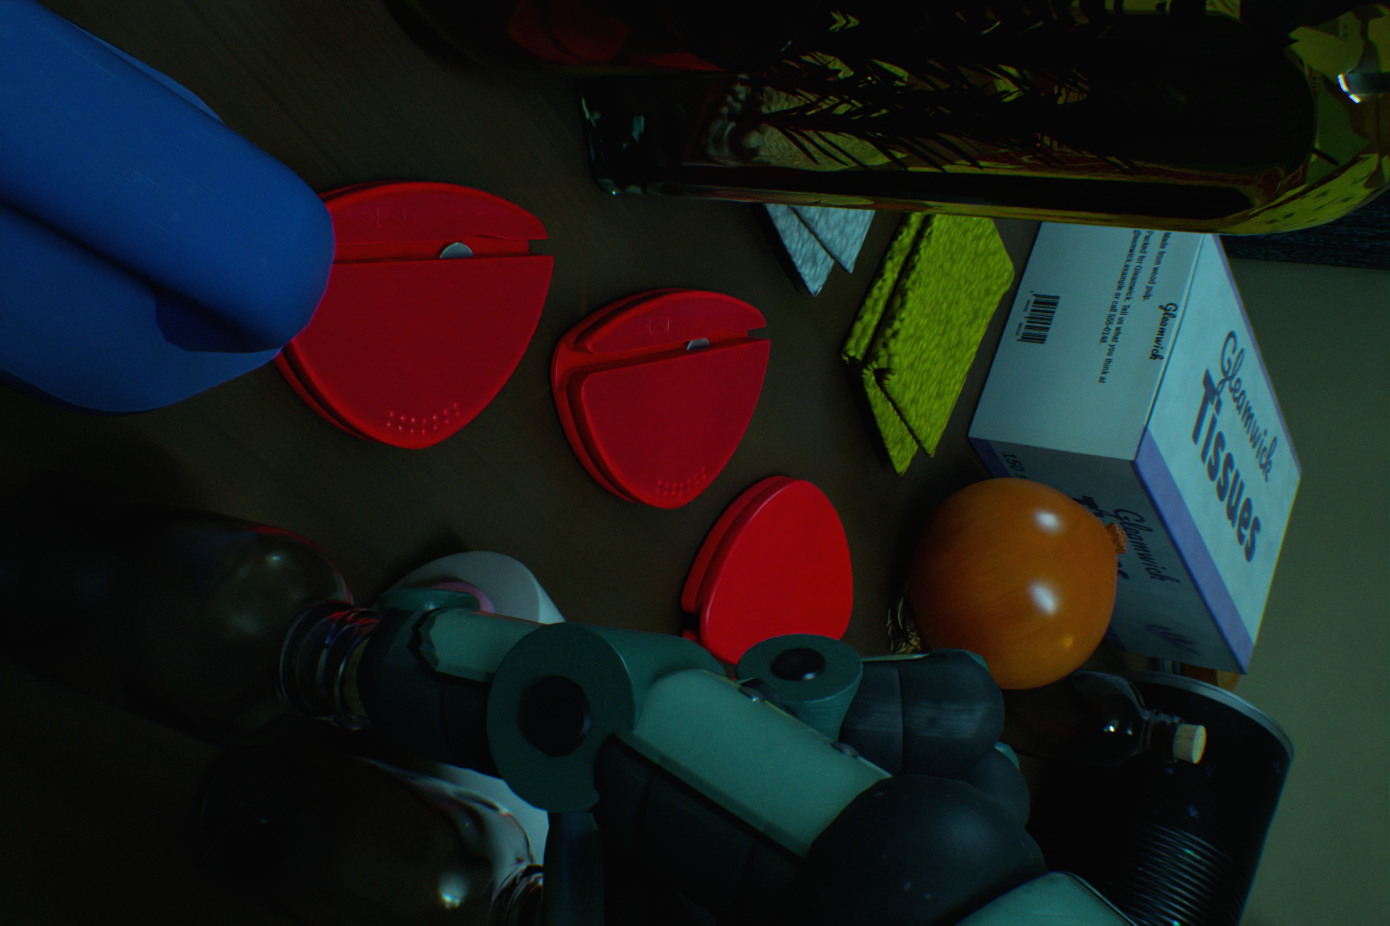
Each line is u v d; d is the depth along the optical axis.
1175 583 0.716
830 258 0.533
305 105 0.360
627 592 0.485
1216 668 0.801
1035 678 0.600
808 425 0.557
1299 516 1.432
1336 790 1.294
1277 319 1.545
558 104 0.430
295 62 0.356
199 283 0.246
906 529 0.627
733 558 0.506
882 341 0.561
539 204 0.430
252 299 0.254
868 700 0.154
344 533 0.388
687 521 0.505
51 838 0.329
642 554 0.488
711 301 0.479
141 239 0.235
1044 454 0.645
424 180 0.394
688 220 0.485
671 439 0.471
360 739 0.401
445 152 0.398
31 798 0.324
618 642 0.122
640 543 0.487
